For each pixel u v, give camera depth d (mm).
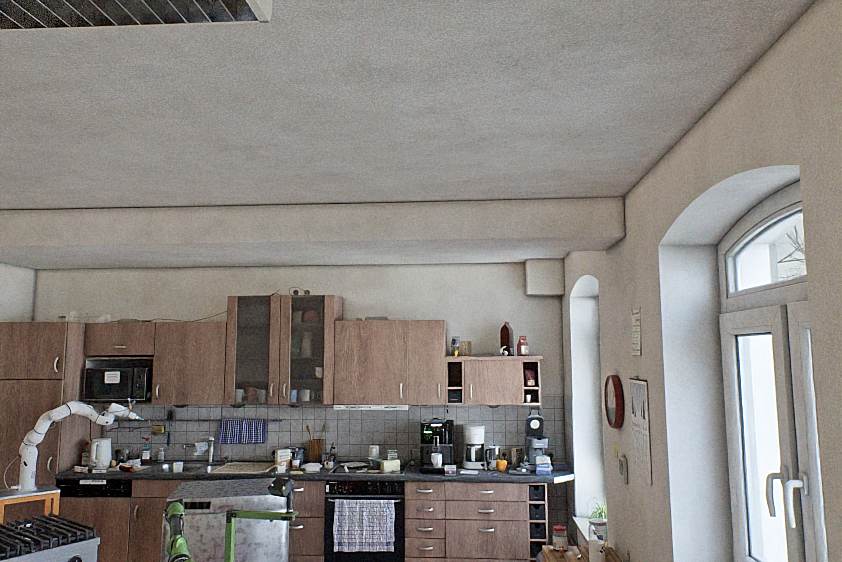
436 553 4583
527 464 4848
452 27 1495
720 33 1535
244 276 5517
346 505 4614
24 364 4971
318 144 2321
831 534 1362
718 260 2528
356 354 5026
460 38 1547
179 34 1527
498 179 2795
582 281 4508
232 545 2785
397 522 4628
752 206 2214
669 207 2414
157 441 5408
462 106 1970
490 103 1947
